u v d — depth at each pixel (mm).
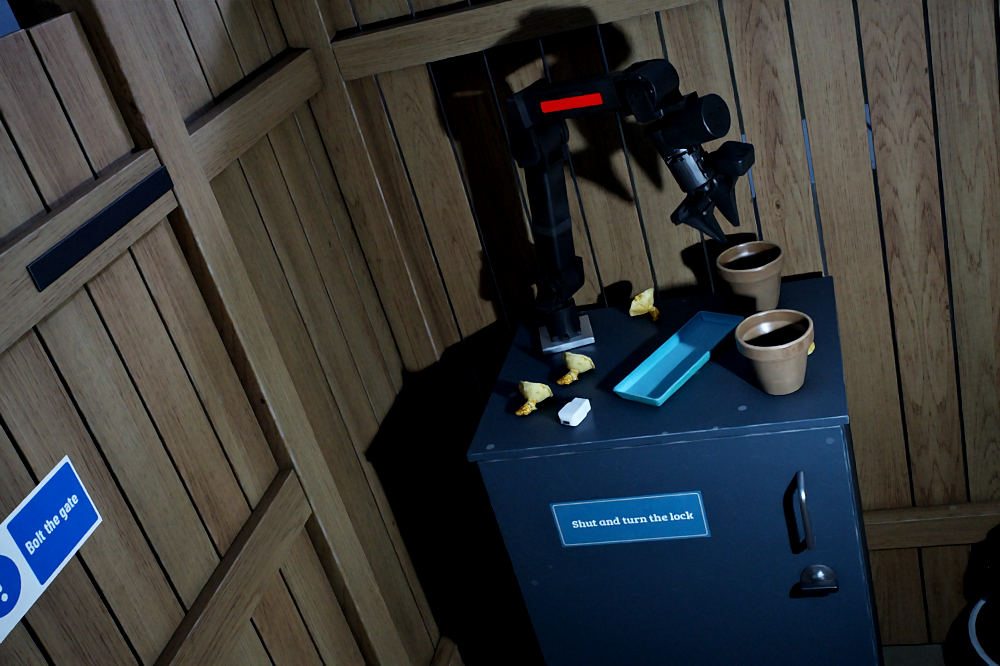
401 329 2131
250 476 1486
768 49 1758
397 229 2035
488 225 2023
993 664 1905
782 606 1692
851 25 1713
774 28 1740
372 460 1990
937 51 1707
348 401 1928
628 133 1878
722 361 1706
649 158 1893
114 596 1194
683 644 1776
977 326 1927
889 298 2736
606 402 1689
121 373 1254
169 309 1359
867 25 1709
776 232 1915
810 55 1749
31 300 1099
